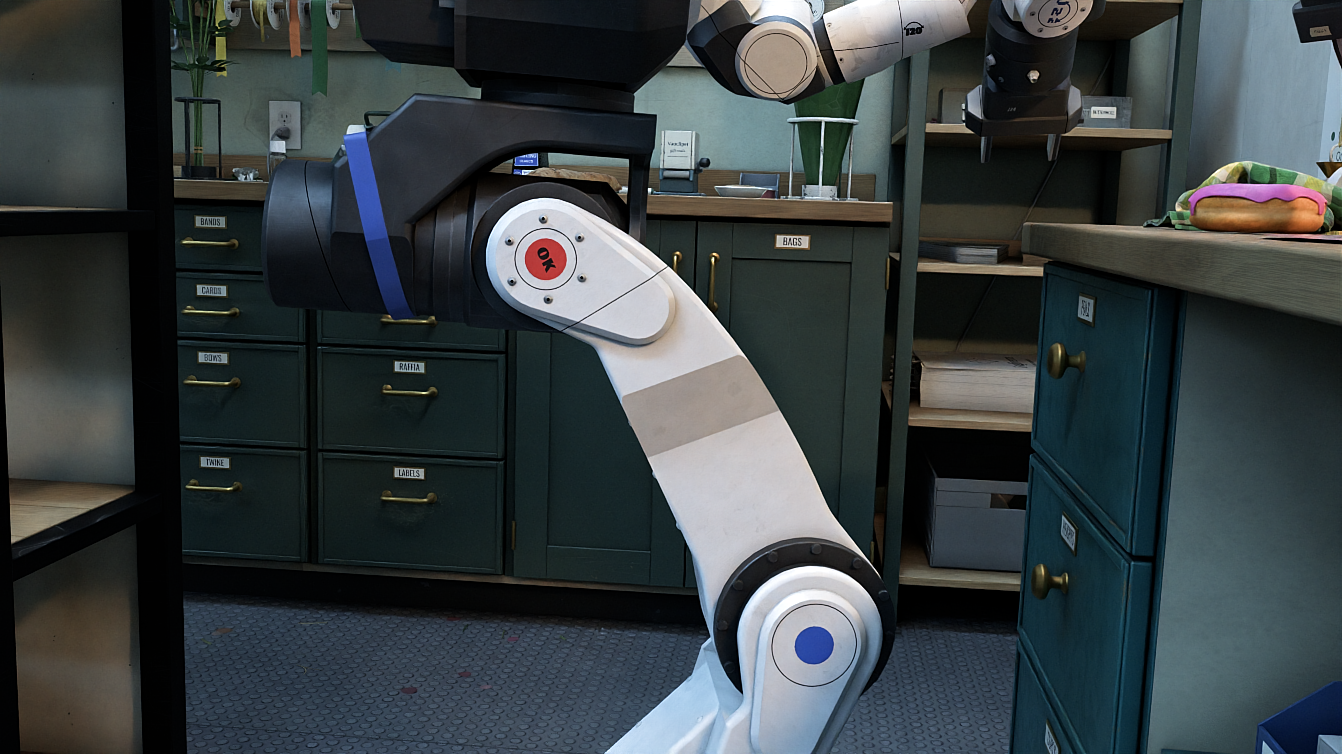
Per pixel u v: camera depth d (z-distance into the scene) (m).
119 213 1.423
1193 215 1.035
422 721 2.168
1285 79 2.289
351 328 2.615
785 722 0.965
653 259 0.928
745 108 3.179
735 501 0.986
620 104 0.951
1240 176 1.157
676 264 2.489
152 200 1.499
